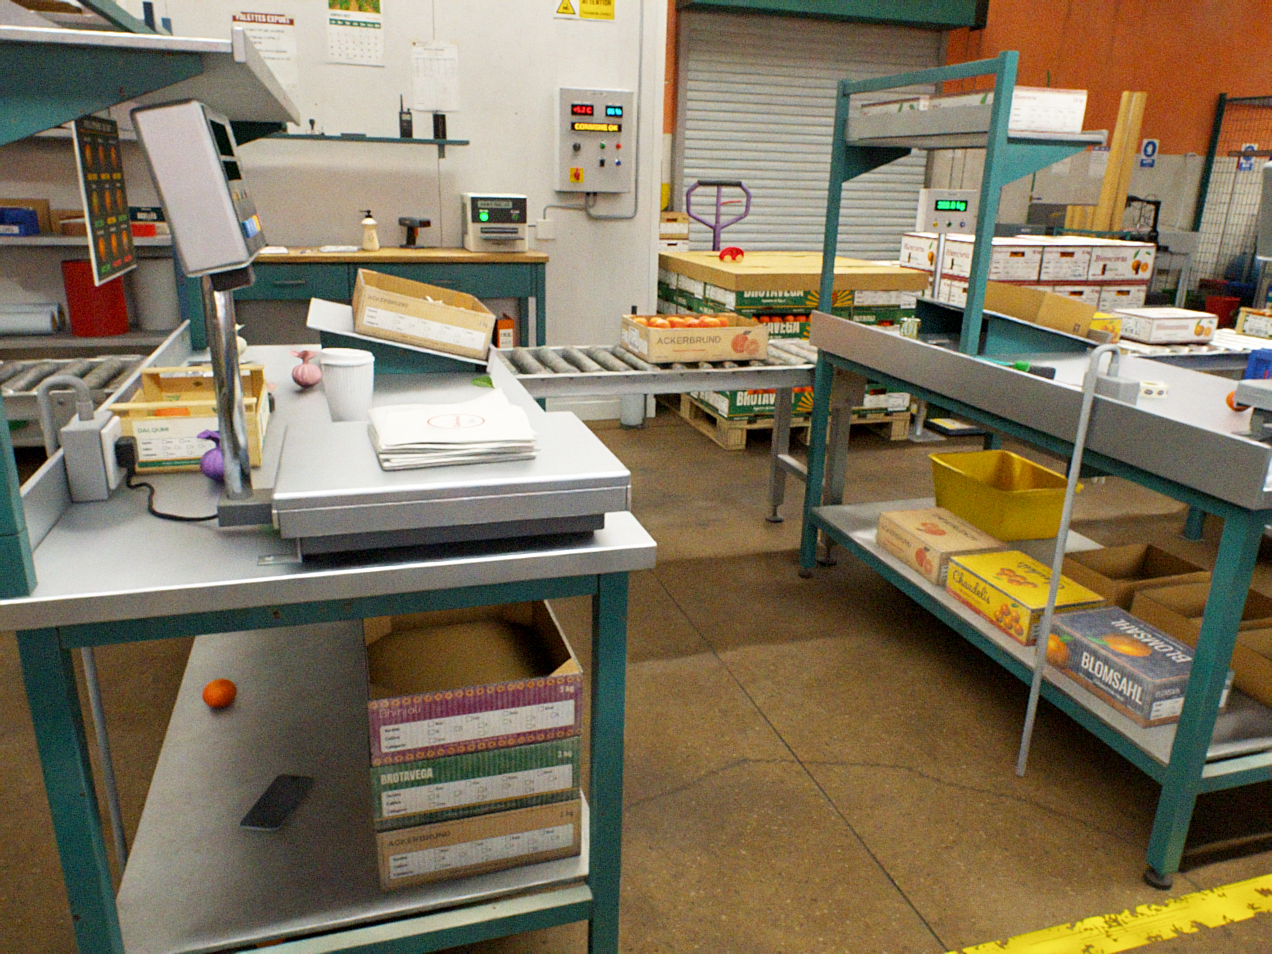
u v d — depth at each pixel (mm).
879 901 1700
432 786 1321
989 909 1689
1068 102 2105
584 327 4831
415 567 1107
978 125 2108
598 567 1177
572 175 4449
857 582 3054
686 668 2489
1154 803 1993
